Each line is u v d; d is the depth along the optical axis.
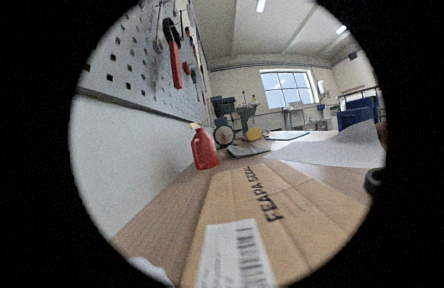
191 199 0.143
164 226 0.086
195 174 0.255
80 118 0.052
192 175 0.251
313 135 0.405
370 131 0.125
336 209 0.056
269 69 2.305
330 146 0.211
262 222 0.077
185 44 0.483
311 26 1.190
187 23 0.627
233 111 1.585
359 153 0.119
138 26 0.112
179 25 0.375
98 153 0.074
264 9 1.003
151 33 0.162
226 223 0.085
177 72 0.227
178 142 0.320
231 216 0.094
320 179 0.113
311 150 0.231
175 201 0.139
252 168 0.217
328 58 2.233
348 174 0.091
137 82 0.140
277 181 0.142
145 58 0.156
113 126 0.102
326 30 1.162
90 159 0.061
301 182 0.119
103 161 0.079
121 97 0.106
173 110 0.284
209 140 0.294
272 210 0.089
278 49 2.110
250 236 0.065
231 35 1.598
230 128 0.576
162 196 0.156
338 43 1.339
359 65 1.309
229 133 0.567
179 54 0.377
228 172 0.223
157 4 0.151
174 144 0.290
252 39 1.757
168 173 0.227
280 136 0.574
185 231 0.080
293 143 0.357
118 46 0.083
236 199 0.123
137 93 0.141
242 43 1.867
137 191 0.122
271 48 2.077
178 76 0.229
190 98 0.485
